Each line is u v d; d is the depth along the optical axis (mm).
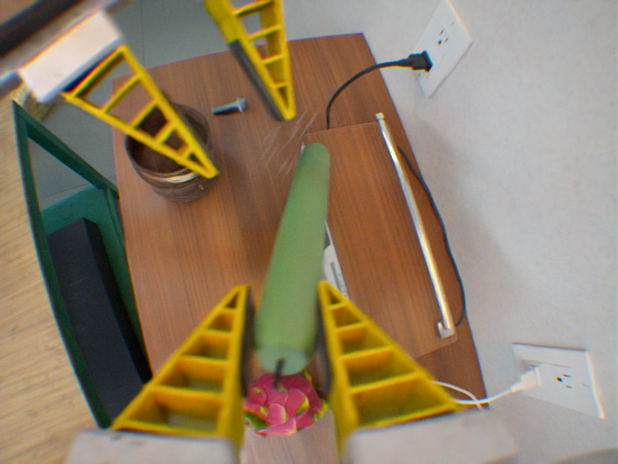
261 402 304
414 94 441
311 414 325
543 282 290
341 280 305
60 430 460
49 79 67
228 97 468
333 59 502
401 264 301
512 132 288
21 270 512
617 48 167
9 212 530
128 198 421
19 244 521
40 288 510
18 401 460
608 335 218
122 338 893
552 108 233
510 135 292
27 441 447
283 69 104
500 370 384
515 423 360
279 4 91
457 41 314
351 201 309
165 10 1449
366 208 309
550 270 278
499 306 369
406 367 65
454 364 420
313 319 82
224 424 52
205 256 416
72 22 69
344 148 320
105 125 1285
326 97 485
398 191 317
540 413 311
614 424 220
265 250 426
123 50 76
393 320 290
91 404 487
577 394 250
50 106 1262
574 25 188
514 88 268
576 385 251
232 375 63
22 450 442
